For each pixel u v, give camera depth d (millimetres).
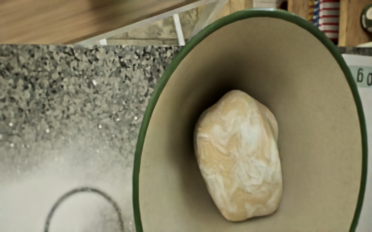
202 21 521
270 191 180
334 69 159
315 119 192
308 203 201
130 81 209
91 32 302
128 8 310
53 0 289
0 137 190
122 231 221
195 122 211
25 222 200
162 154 169
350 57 239
